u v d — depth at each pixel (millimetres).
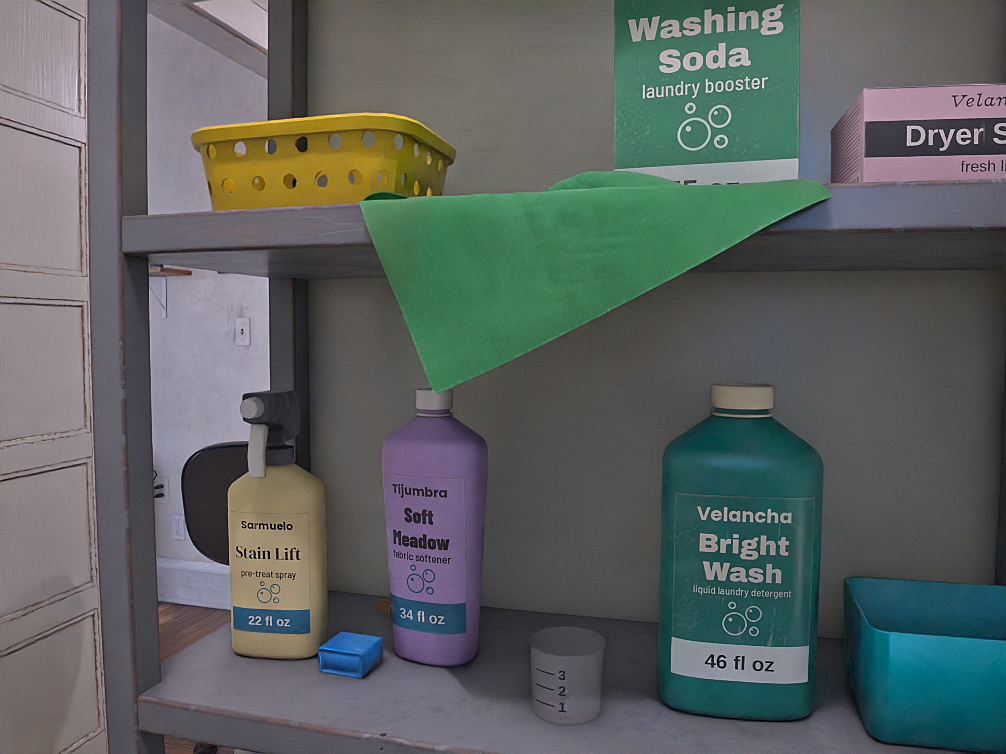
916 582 629
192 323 3259
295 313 826
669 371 759
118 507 590
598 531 786
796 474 550
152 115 3257
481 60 791
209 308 3232
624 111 596
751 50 563
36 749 1597
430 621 658
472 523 653
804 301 722
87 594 1738
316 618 676
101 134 575
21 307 1558
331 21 832
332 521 865
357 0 823
